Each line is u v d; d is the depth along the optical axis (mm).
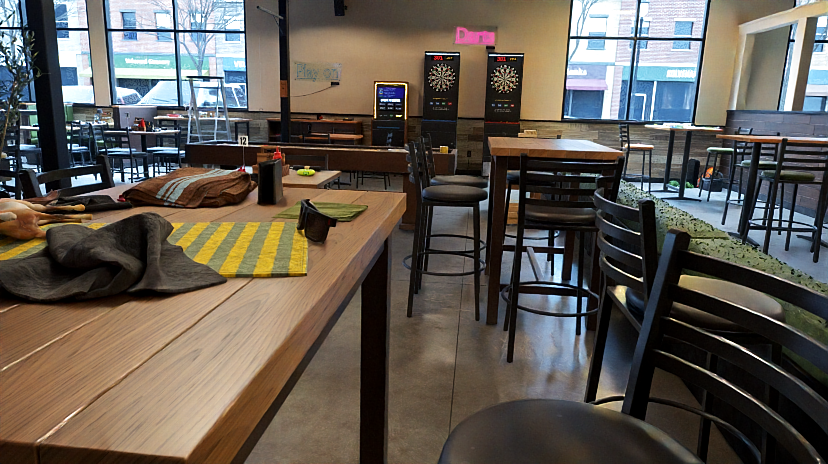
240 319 569
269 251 812
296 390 2515
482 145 10369
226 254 790
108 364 466
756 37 9501
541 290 3275
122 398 414
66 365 462
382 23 10134
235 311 590
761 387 1937
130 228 682
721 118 9824
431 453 2089
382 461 1473
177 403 409
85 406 403
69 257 634
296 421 2272
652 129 9977
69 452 355
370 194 1372
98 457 353
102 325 544
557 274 4389
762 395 1928
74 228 713
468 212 6836
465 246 5178
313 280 700
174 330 538
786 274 2190
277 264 749
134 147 10248
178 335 529
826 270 4728
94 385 431
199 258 766
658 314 1010
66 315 566
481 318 3433
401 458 2054
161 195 1148
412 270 3349
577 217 2732
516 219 6125
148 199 1146
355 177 9735
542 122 10163
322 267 756
